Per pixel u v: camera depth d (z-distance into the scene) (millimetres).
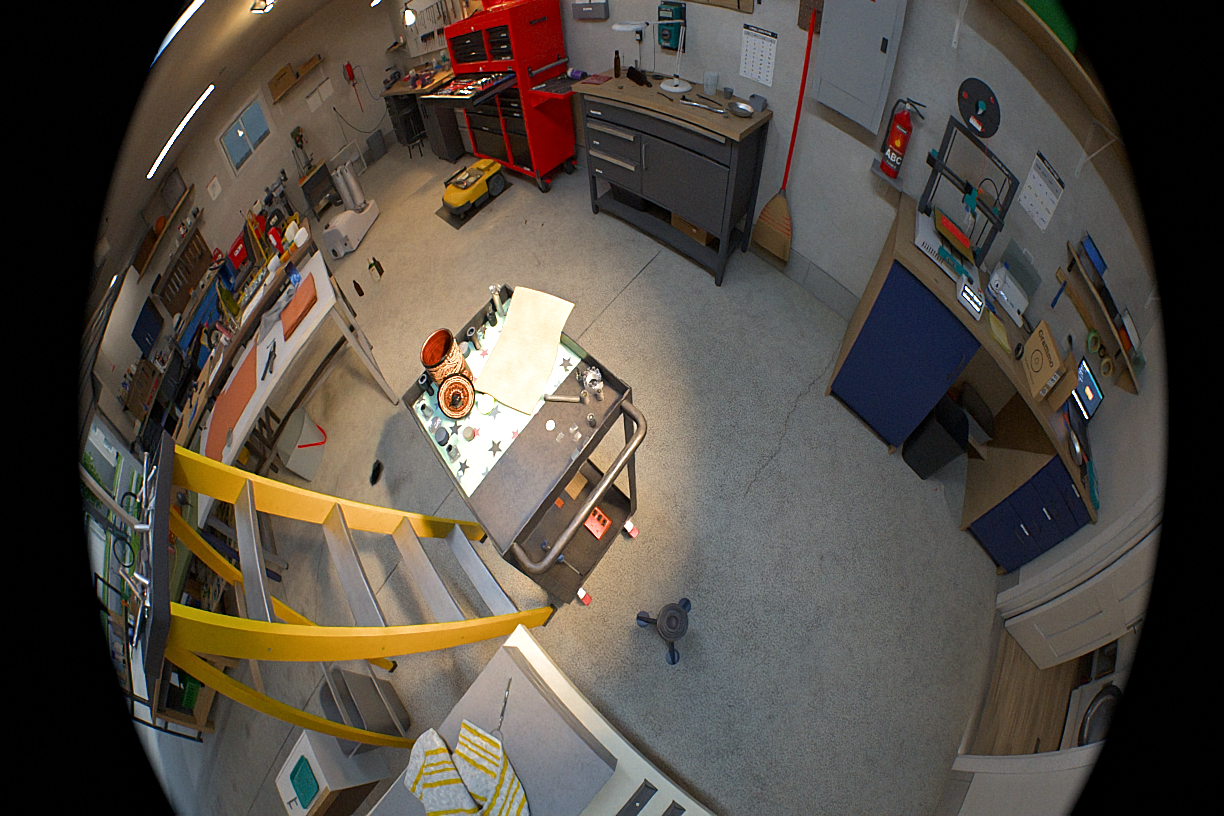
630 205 2384
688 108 1499
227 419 1000
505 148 2652
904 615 1223
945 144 766
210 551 336
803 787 975
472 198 2625
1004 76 405
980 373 1295
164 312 1461
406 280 2461
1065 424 593
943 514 1397
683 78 1767
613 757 557
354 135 3704
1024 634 833
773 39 1238
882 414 1491
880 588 1307
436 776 432
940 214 982
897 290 1100
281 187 2821
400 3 2624
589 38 1937
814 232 1832
